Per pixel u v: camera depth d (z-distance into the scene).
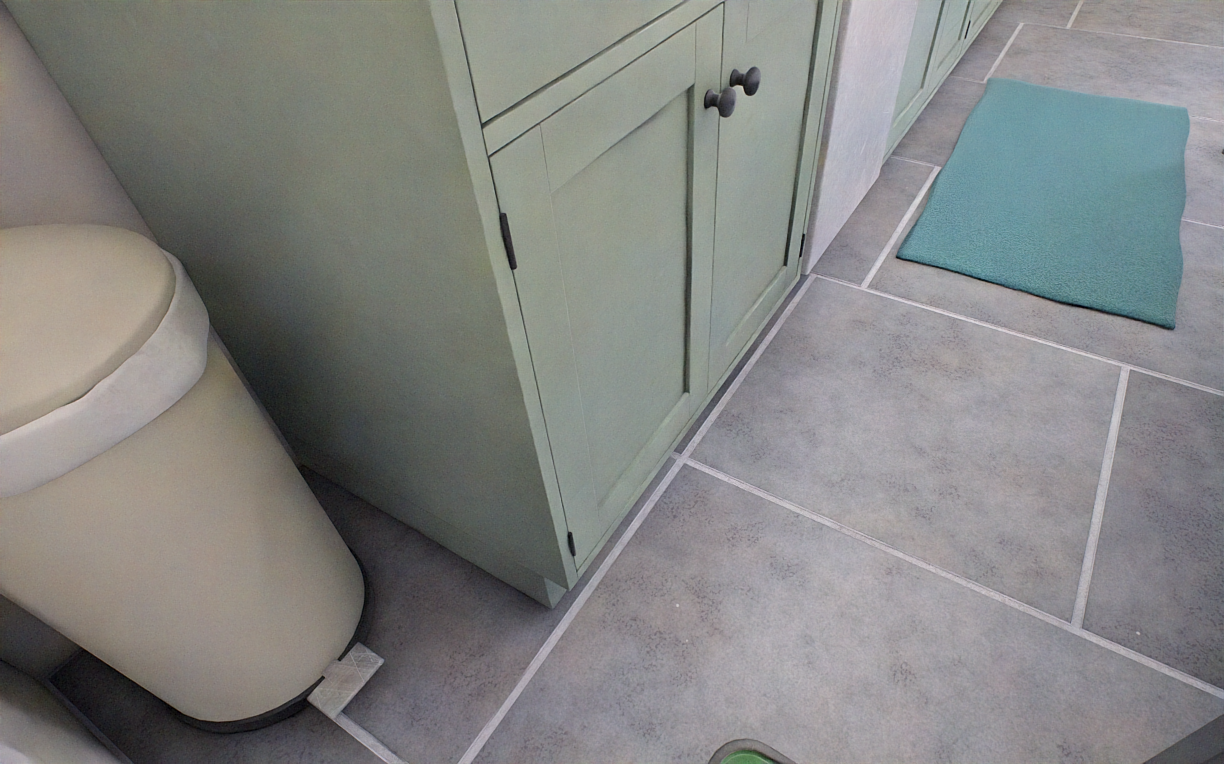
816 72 1.028
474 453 0.790
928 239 1.610
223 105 0.595
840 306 1.465
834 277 1.537
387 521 1.131
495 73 0.470
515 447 0.724
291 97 0.535
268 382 1.024
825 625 0.974
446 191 0.508
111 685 0.958
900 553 1.052
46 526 0.577
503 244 0.540
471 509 0.915
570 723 0.897
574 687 0.929
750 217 1.029
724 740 0.874
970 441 1.195
